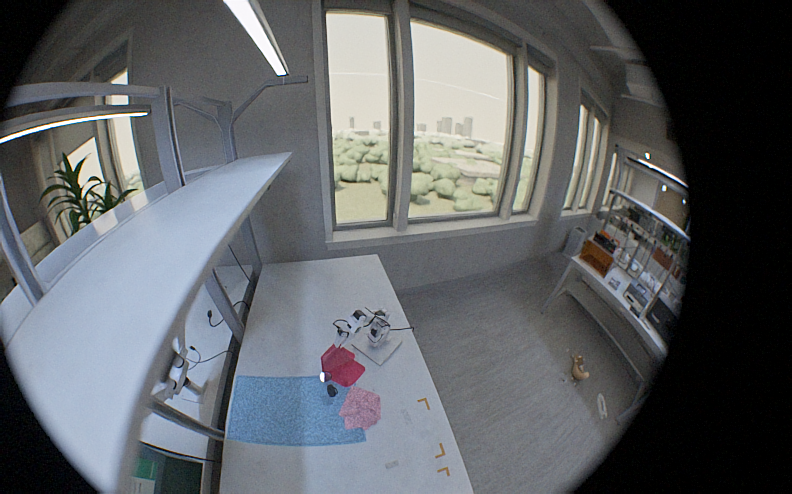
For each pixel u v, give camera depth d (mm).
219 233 251
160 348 100
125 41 629
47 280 126
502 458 504
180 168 569
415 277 2126
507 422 746
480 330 1619
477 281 2255
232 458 381
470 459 609
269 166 709
